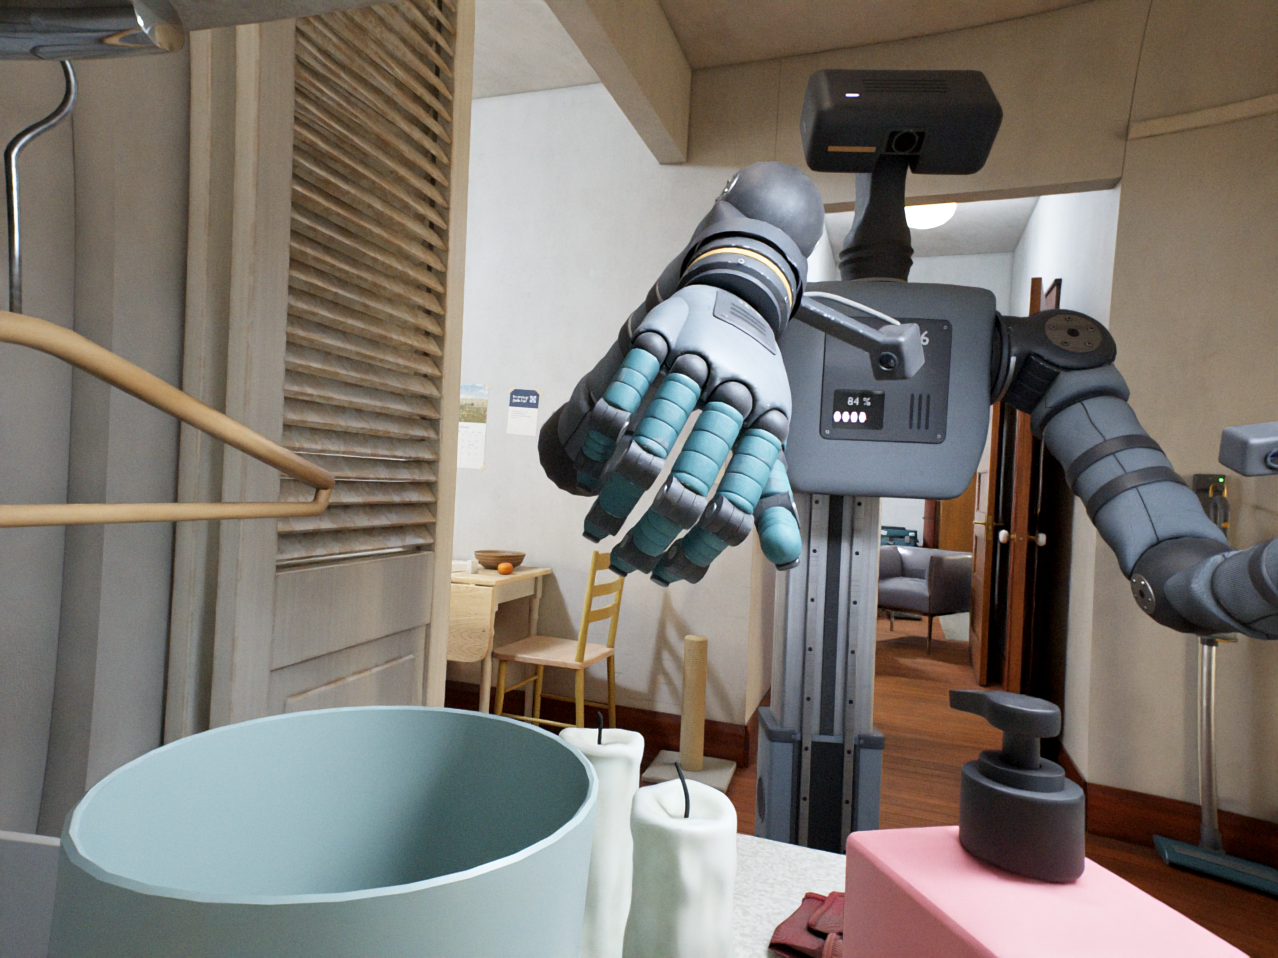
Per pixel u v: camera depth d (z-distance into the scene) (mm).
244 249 848
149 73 847
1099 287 3074
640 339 329
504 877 202
